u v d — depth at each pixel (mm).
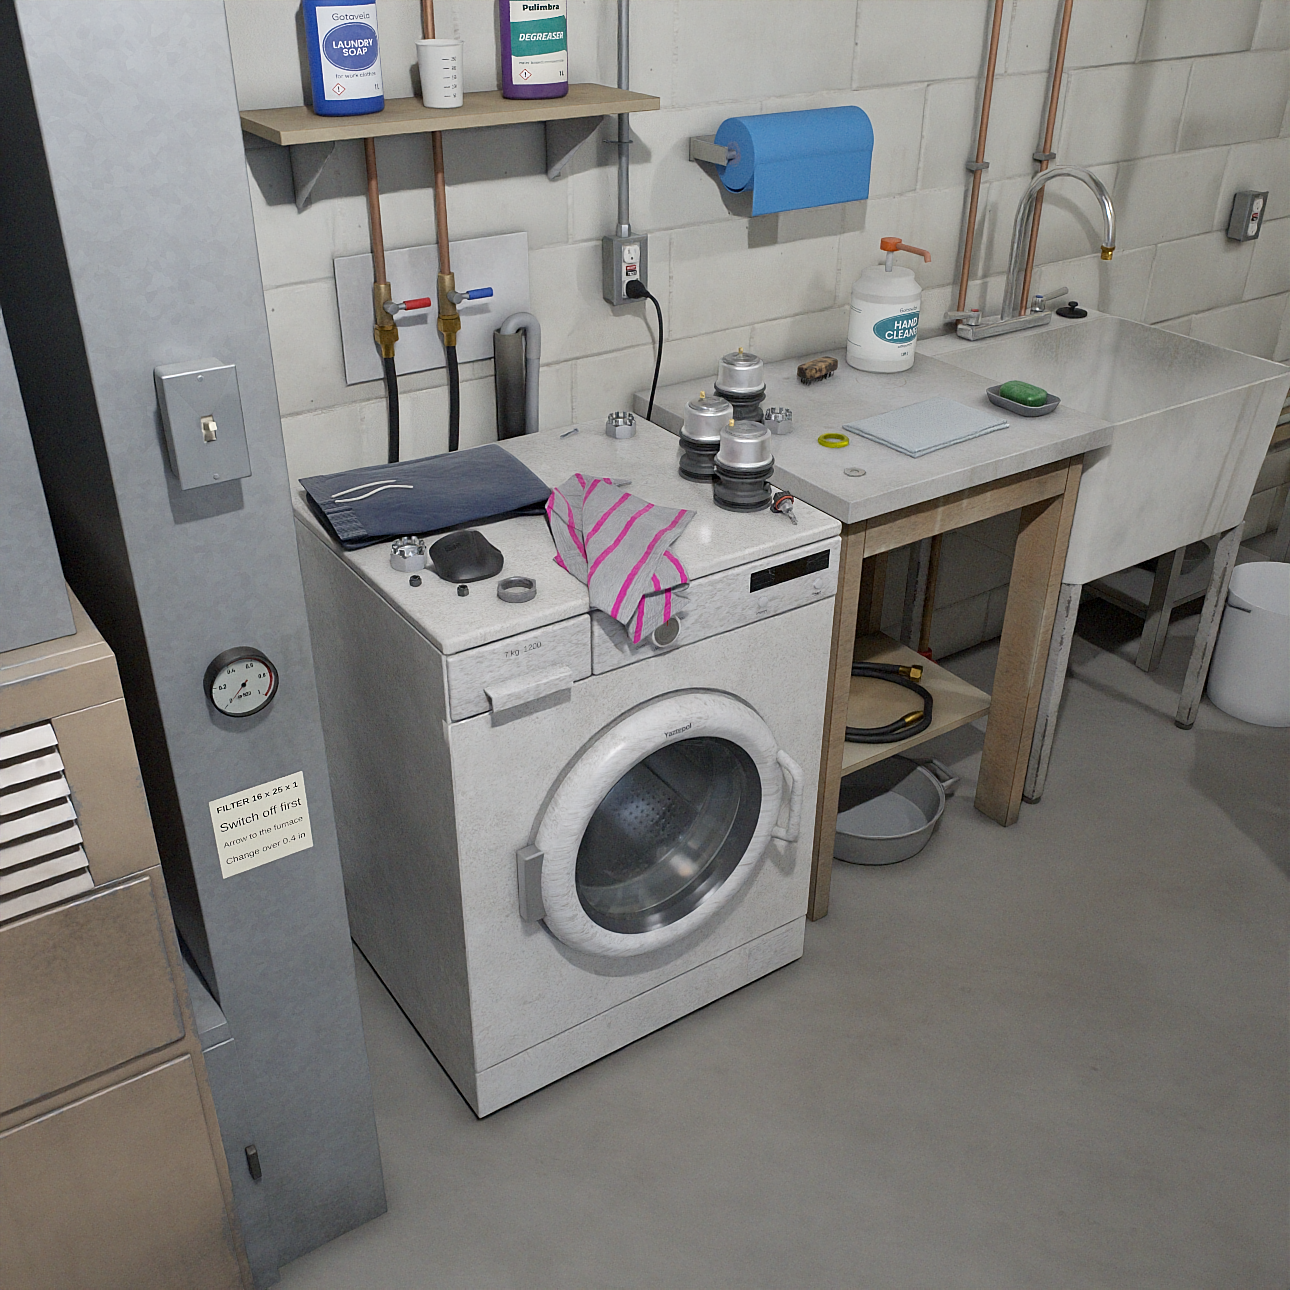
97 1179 1538
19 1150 1460
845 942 2460
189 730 1438
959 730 3078
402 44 1967
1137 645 3426
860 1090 2159
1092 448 2326
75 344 1247
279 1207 1825
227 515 1359
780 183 2281
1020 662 2592
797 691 2080
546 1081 2139
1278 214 3383
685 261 2415
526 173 2166
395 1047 2233
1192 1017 2301
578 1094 2149
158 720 1434
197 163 1201
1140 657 3315
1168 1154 2053
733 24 2266
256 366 1310
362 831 2190
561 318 2318
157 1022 1492
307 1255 1895
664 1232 1930
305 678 1493
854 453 2208
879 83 2493
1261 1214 1961
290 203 1972
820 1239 1921
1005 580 3382
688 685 1936
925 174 2654
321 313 2069
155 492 1306
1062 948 2449
